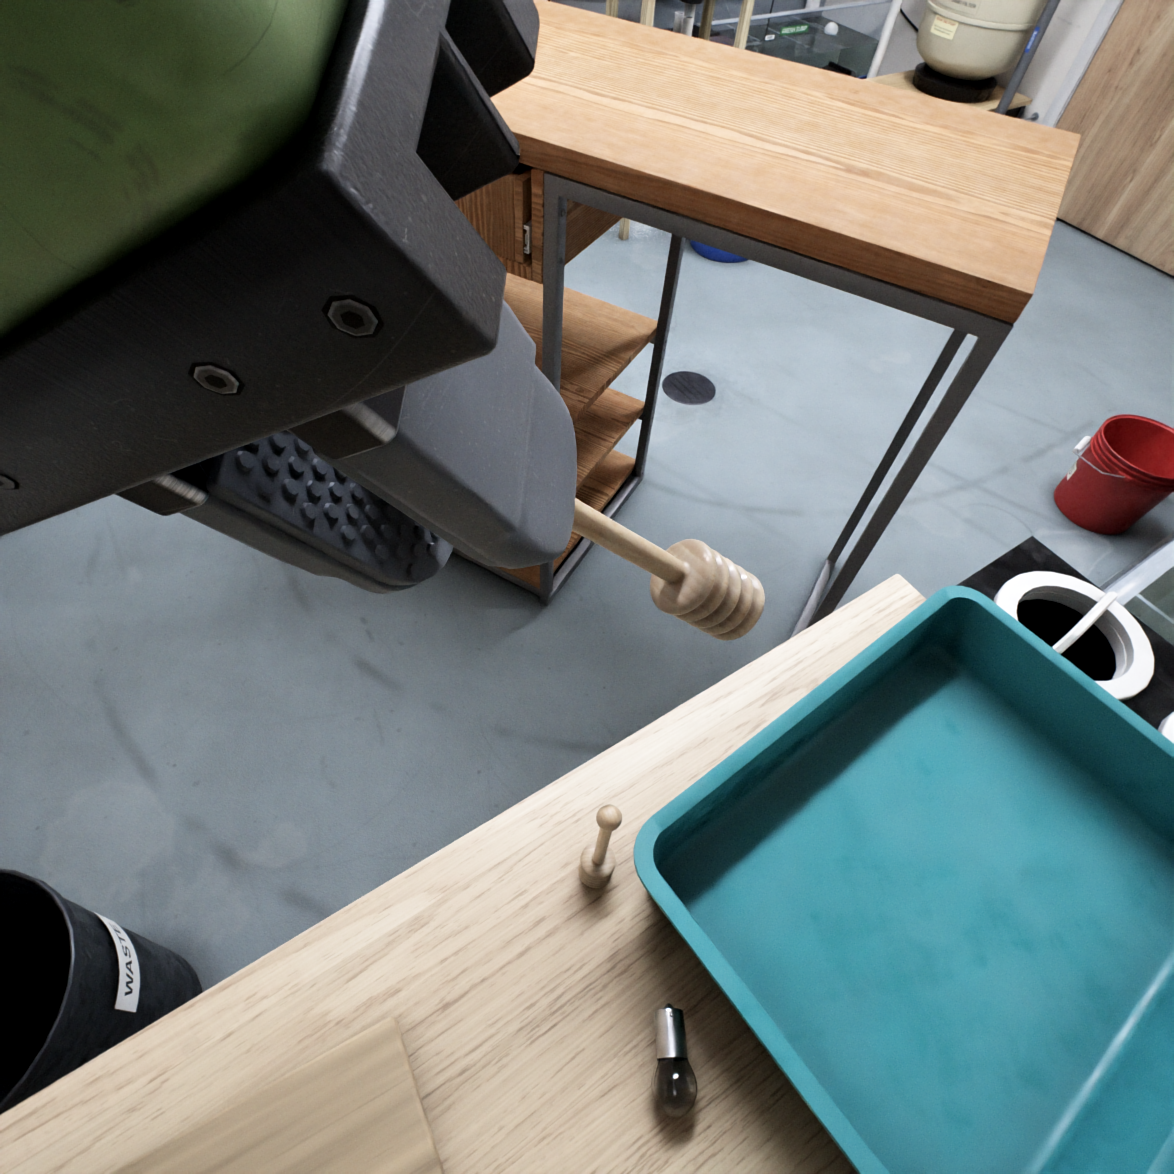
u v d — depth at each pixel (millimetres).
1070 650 532
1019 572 564
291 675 1451
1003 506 1897
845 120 912
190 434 72
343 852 1247
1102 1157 311
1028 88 2888
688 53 1036
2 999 967
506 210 902
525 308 1489
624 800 430
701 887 398
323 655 1485
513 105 871
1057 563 573
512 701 1449
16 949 952
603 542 154
